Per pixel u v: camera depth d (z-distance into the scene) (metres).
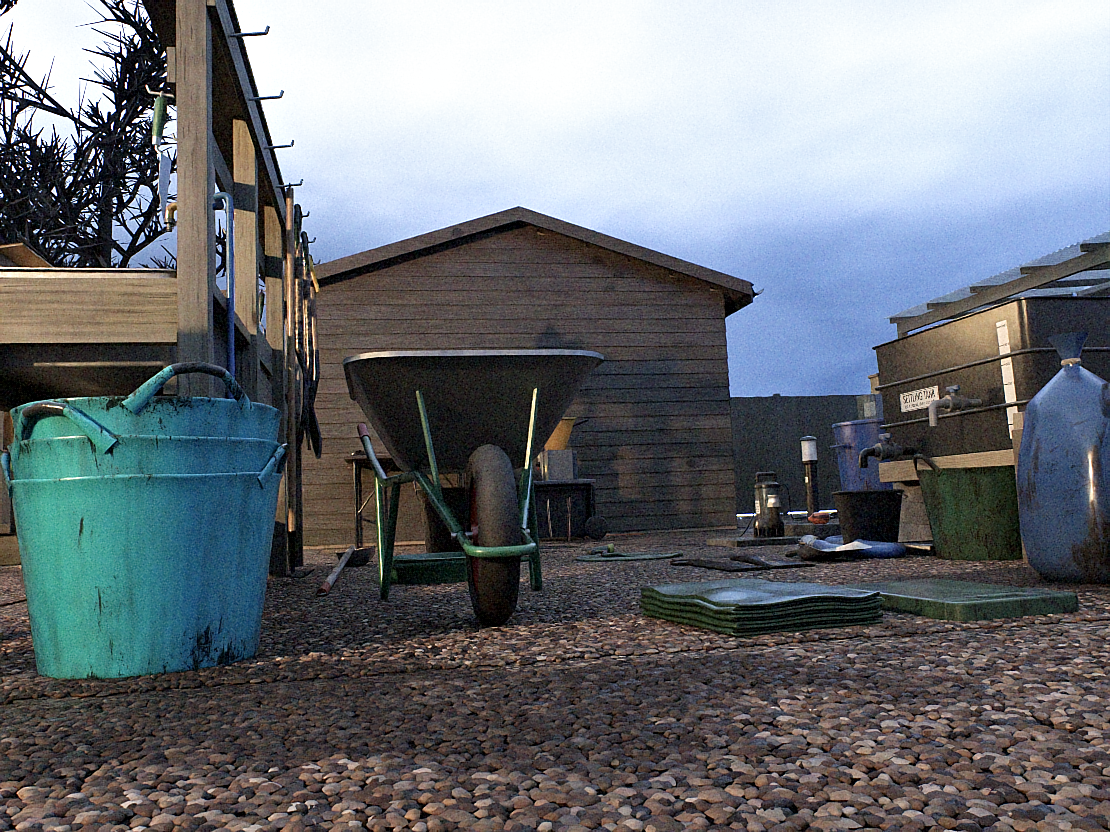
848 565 3.230
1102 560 2.233
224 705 1.227
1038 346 3.497
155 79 21.248
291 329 3.578
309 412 4.615
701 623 1.756
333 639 1.837
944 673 1.232
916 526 4.420
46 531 1.491
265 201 4.040
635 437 8.217
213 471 1.553
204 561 1.541
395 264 7.973
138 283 2.185
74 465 1.481
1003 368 3.632
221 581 1.566
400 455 2.349
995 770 0.801
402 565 2.655
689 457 8.296
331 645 1.747
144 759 0.951
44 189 20.444
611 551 4.799
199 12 2.266
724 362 8.452
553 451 7.254
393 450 2.411
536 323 8.155
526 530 2.029
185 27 2.256
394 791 0.814
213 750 0.984
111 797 0.827
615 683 1.259
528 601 2.454
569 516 7.130
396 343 7.901
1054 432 2.349
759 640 1.593
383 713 1.136
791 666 1.332
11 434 8.732
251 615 1.642
